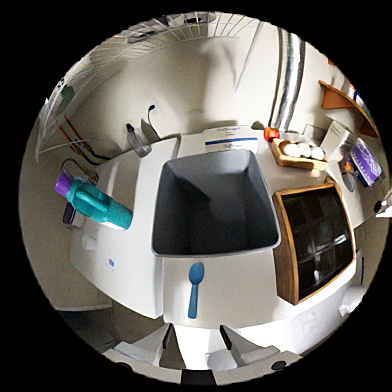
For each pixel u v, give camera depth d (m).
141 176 0.413
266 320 0.142
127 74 0.223
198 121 0.527
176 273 0.240
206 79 0.320
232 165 0.201
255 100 0.391
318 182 0.279
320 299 0.114
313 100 0.266
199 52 0.194
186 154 0.422
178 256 0.113
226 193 0.289
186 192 0.276
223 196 0.302
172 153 0.448
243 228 0.264
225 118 0.506
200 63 0.246
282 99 0.297
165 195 0.177
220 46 0.162
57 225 0.477
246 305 0.178
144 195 0.365
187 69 0.271
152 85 0.318
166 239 0.159
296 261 0.137
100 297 0.724
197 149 0.426
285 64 0.143
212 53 0.199
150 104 0.405
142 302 0.203
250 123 0.517
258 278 0.206
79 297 0.397
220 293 0.204
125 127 0.497
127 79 0.248
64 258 0.458
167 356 0.403
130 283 0.232
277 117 0.388
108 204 0.240
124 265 0.260
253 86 0.326
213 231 0.273
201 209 0.305
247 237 0.251
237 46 0.150
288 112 0.329
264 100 0.380
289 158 0.291
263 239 0.152
